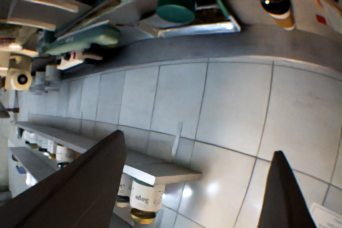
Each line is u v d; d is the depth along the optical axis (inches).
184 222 26.50
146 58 26.52
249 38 14.80
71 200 2.59
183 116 24.40
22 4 11.75
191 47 20.51
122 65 30.85
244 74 17.10
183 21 13.64
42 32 20.32
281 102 14.80
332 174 11.98
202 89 21.52
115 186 3.40
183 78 23.27
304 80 12.26
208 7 12.54
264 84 15.71
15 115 48.64
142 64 28.36
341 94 9.36
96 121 40.75
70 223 2.68
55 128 58.57
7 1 14.40
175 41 22.05
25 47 30.11
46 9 13.23
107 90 36.32
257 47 14.49
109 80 35.44
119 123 34.79
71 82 47.93
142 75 28.76
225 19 14.87
